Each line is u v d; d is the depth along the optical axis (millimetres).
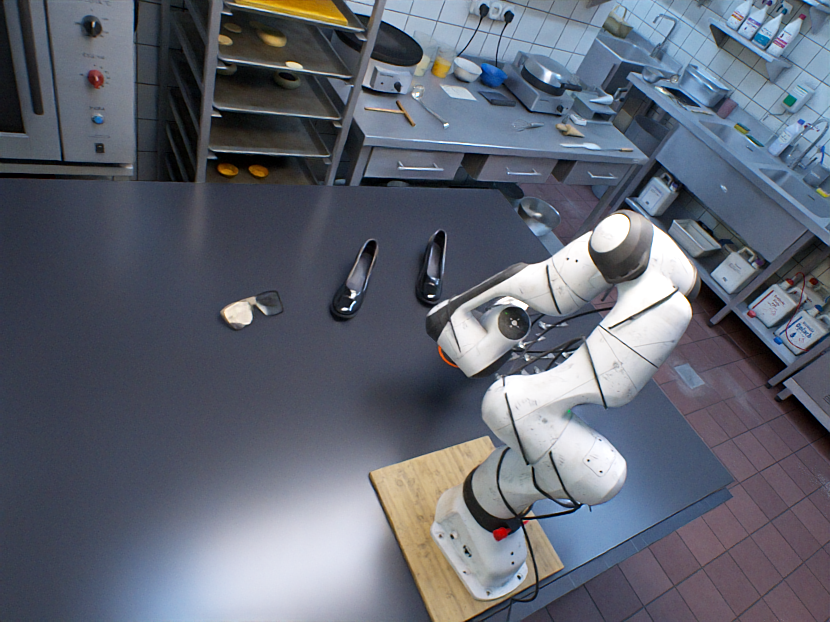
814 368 3011
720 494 1433
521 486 894
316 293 1392
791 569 2378
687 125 3496
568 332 1669
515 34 2613
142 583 836
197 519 927
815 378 3013
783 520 2570
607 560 1170
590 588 1964
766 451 2882
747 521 2480
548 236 3190
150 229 1335
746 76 3804
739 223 3309
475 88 2472
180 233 1363
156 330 1148
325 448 1104
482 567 987
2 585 775
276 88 1743
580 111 2751
